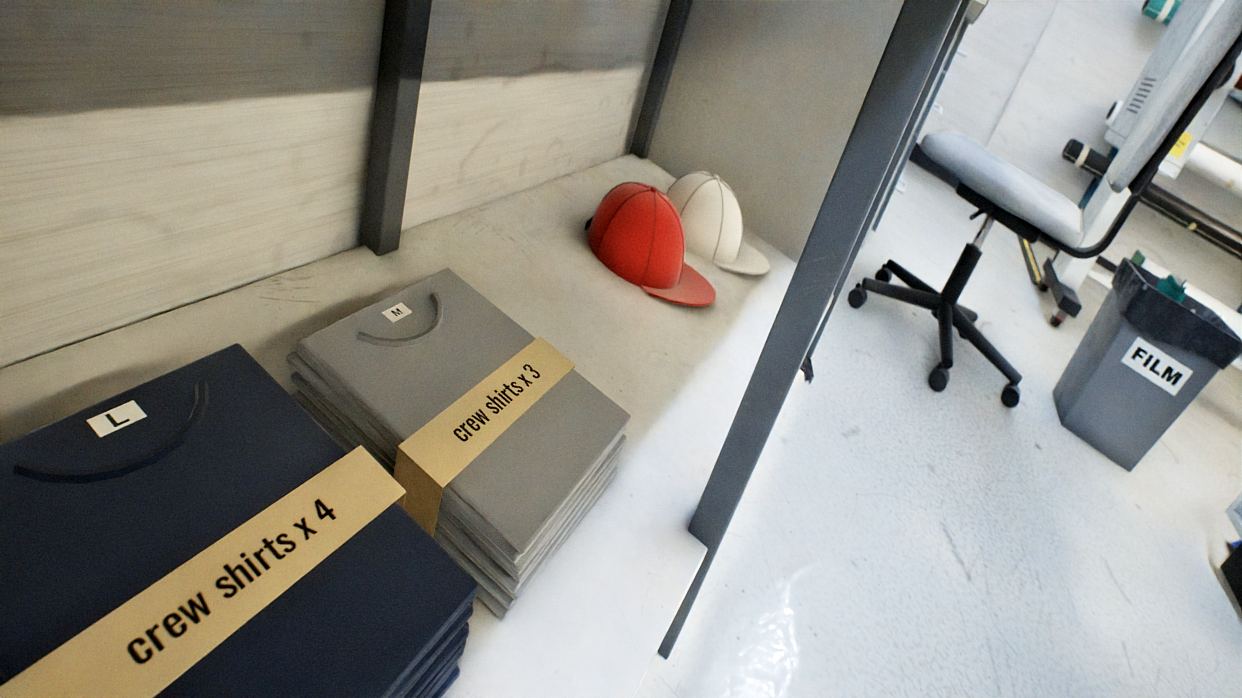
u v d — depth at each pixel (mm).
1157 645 1243
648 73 1564
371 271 844
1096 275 2657
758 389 640
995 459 1553
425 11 768
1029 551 1308
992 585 1172
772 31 1471
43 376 556
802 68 1458
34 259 562
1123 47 3632
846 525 1132
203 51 617
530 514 566
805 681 852
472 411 629
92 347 596
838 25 1399
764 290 1303
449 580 463
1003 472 1520
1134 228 3808
